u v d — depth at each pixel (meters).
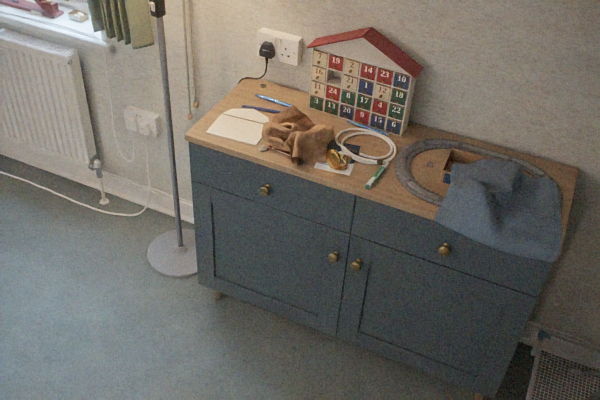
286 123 1.929
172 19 2.262
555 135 1.924
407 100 1.934
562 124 1.895
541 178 1.885
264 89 2.187
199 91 2.402
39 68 2.564
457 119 2.028
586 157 1.924
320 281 2.123
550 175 1.906
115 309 2.449
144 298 2.497
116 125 2.700
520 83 1.876
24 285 2.515
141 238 2.740
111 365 2.264
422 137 2.020
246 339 2.376
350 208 1.873
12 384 2.188
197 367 2.275
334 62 1.971
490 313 1.895
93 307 2.451
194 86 2.353
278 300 2.269
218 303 2.496
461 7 1.819
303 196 1.923
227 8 2.142
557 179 1.894
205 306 2.482
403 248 1.878
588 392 2.278
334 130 2.025
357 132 2.011
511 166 1.846
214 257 2.281
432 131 2.048
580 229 2.073
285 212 1.996
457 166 1.833
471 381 2.089
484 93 1.940
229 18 2.161
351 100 2.022
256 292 2.291
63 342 2.326
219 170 2.007
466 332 1.981
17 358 2.266
